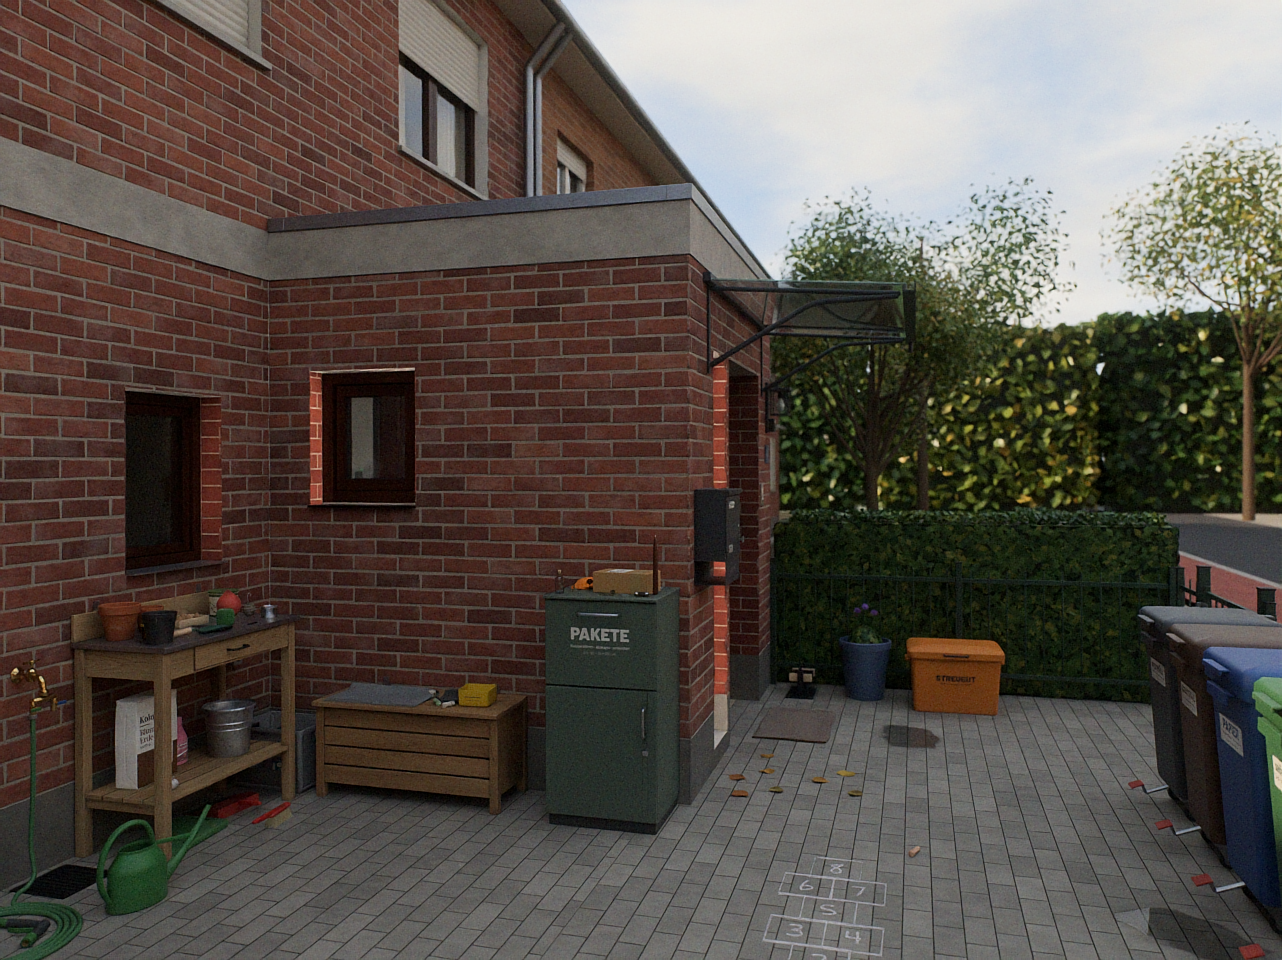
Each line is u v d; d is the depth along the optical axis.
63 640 3.874
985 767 5.035
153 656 3.818
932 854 3.916
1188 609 4.456
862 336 6.387
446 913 3.414
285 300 5.080
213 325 4.712
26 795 3.714
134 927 3.318
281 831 4.184
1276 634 3.800
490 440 4.765
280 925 3.329
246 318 4.945
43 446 3.788
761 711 6.190
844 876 3.710
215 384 4.723
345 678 4.992
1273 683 3.002
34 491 3.750
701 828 4.204
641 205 4.539
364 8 5.997
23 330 3.707
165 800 3.805
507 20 8.106
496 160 7.894
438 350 4.839
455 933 3.268
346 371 5.045
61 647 3.867
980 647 6.113
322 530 5.025
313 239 5.024
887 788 4.714
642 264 4.548
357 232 4.953
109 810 4.095
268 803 4.532
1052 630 6.502
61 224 3.870
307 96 5.431
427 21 6.959
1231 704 3.376
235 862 3.859
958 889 3.594
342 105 5.765
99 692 4.049
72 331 3.920
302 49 5.389
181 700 4.497
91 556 4.011
